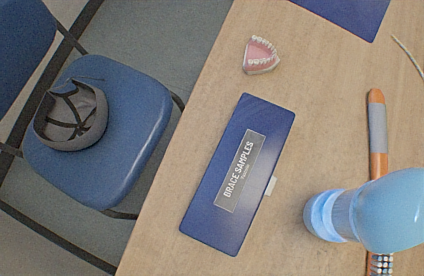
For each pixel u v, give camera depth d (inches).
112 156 28.45
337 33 20.05
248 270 15.50
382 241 6.94
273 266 15.49
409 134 17.41
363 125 17.78
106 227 44.89
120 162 28.22
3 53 22.87
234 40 20.19
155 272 15.69
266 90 18.85
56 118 29.47
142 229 16.50
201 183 14.98
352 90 18.58
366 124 17.79
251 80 19.13
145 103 30.07
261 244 15.92
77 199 27.46
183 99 51.22
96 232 44.69
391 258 13.95
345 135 17.64
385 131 16.78
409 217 6.40
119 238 44.27
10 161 48.65
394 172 8.11
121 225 44.92
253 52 19.14
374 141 16.71
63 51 53.74
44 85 51.81
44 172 28.28
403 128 17.56
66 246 41.30
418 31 19.93
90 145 27.52
